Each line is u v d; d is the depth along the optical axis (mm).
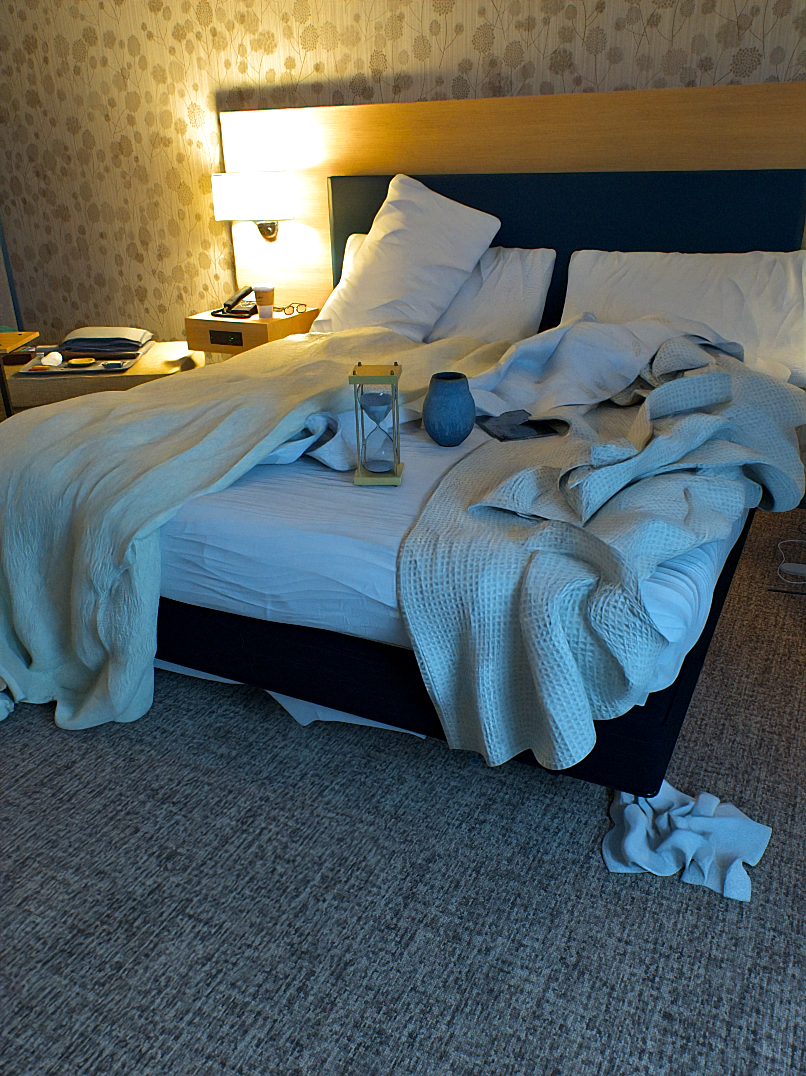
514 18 3207
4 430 2319
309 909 1679
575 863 1767
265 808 1940
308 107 3703
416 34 3387
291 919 1658
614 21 3066
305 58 3625
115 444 2137
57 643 2307
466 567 1643
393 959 1570
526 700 1702
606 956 1564
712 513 1777
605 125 3163
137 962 1579
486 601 1623
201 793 1991
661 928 1616
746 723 2174
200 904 1697
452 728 1817
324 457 2119
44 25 4141
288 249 3957
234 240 4068
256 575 1875
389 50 3457
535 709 1698
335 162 3691
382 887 1724
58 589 2246
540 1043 1416
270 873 1765
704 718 2198
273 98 3759
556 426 2411
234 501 1964
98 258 4546
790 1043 1404
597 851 1796
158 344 4264
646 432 2143
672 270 3100
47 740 2188
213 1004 1497
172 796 1985
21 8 4163
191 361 4048
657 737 1624
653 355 2549
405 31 3401
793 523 3289
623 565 1497
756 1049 1397
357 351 3240
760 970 1529
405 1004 1487
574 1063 1384
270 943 1609
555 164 3293
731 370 2557
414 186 3481
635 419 2234
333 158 3688
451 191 3454
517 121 3295
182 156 4077
